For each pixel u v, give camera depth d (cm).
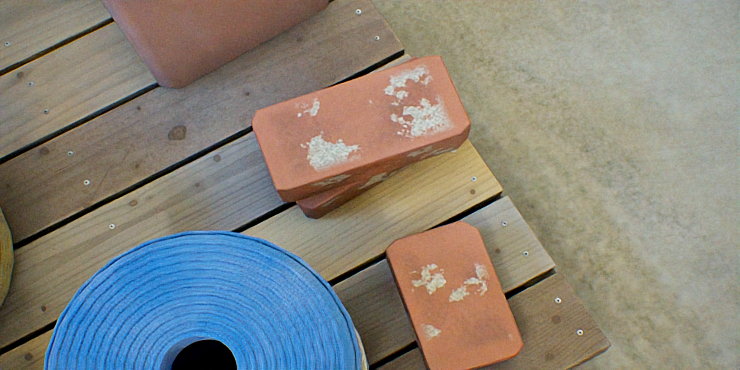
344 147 95.2
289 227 105.0
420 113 95.8
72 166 107.7
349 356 77.8
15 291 104.2
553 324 101.2
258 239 81.3
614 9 123.3
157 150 107.8
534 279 104.1
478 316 96.0
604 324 112.9
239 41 106.6
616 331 112.6
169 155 107.6
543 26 123.0
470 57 122.3
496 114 120.1
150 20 92.9
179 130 108.4
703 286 113.6
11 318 103.5
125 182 107.0
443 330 95.8
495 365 100.3
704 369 111.1
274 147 95.5
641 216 116.1
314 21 111.2
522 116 120.0
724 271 114.0
